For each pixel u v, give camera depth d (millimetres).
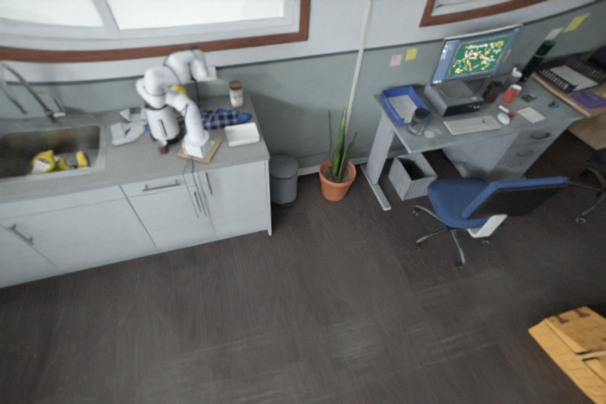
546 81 2728
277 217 2783
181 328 2232
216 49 1970
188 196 2065
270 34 2008
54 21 1765
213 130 2021
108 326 2225
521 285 2509
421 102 2452
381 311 2349
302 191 2958
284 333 2236
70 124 1995
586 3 2555
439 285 2482
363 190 2990
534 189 1852
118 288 2378
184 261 2517
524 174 3174
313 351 2177
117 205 1961
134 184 1872
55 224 1947
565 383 2154
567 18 2590
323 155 2963
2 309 2285
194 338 2198
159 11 1788
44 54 1788
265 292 2397
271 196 2815
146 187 1887
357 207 2876
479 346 2239
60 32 1790
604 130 3269
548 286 2515
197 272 2469
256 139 1956
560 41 2732
